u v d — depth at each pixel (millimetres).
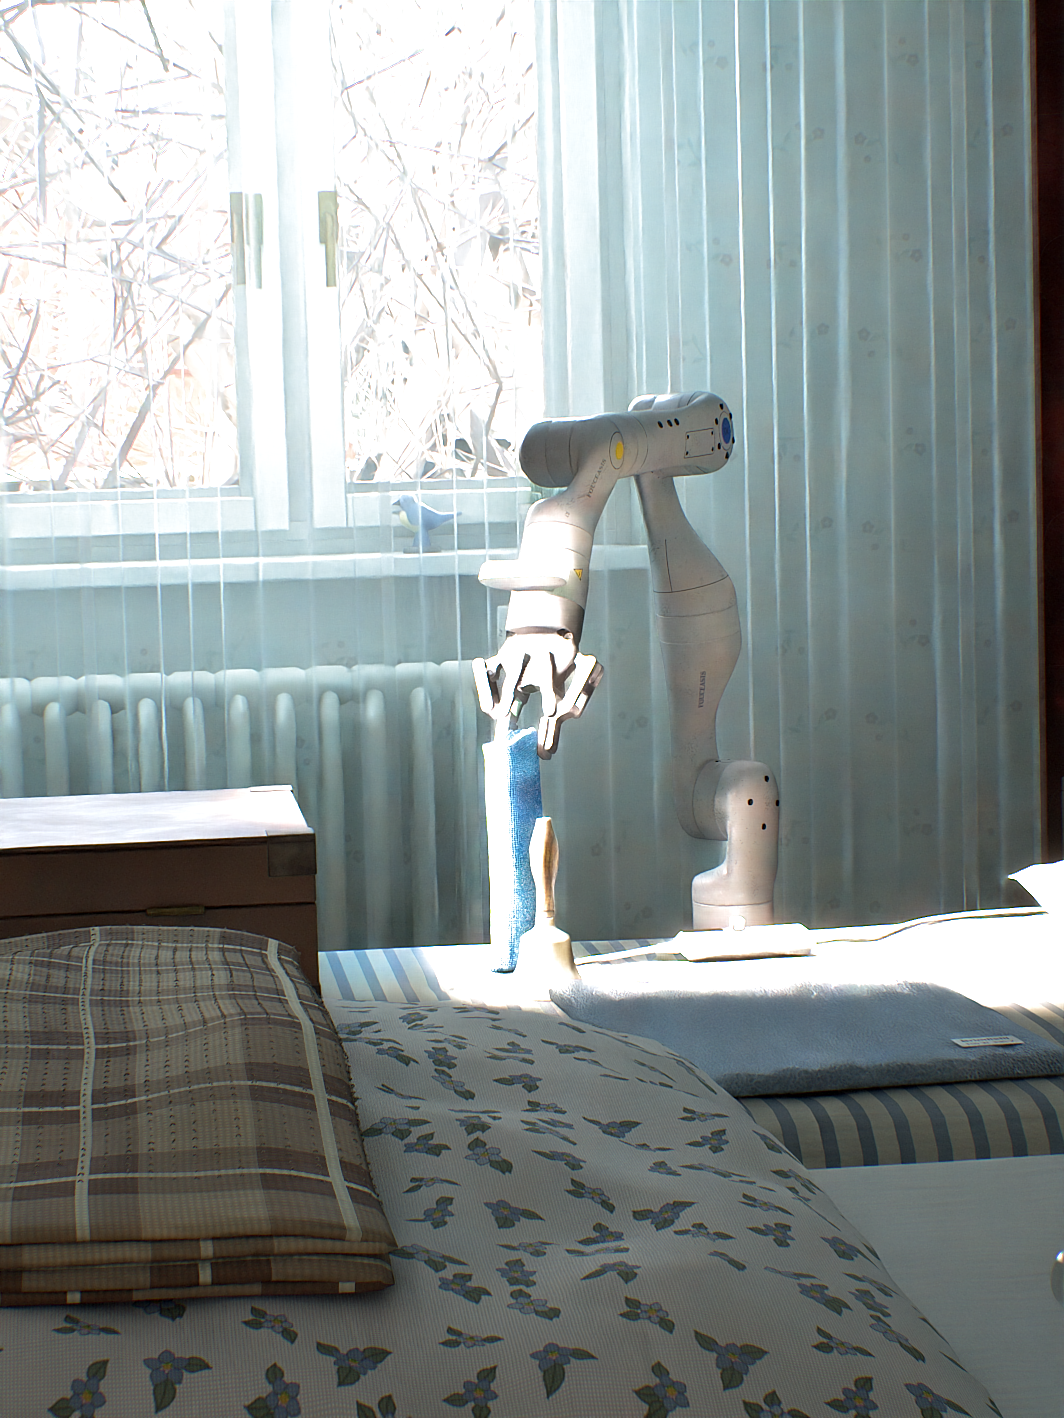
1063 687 4120
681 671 3474
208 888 2667
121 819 2820
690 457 3350
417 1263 1379
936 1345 1401
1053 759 4131
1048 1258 1878
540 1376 1295
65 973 1788
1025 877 2991
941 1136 2293
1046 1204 2004
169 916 2665
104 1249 1327
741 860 3490
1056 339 4078
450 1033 1783
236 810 2863
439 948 3071
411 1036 1739
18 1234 1328
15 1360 1280
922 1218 1989
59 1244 1331
